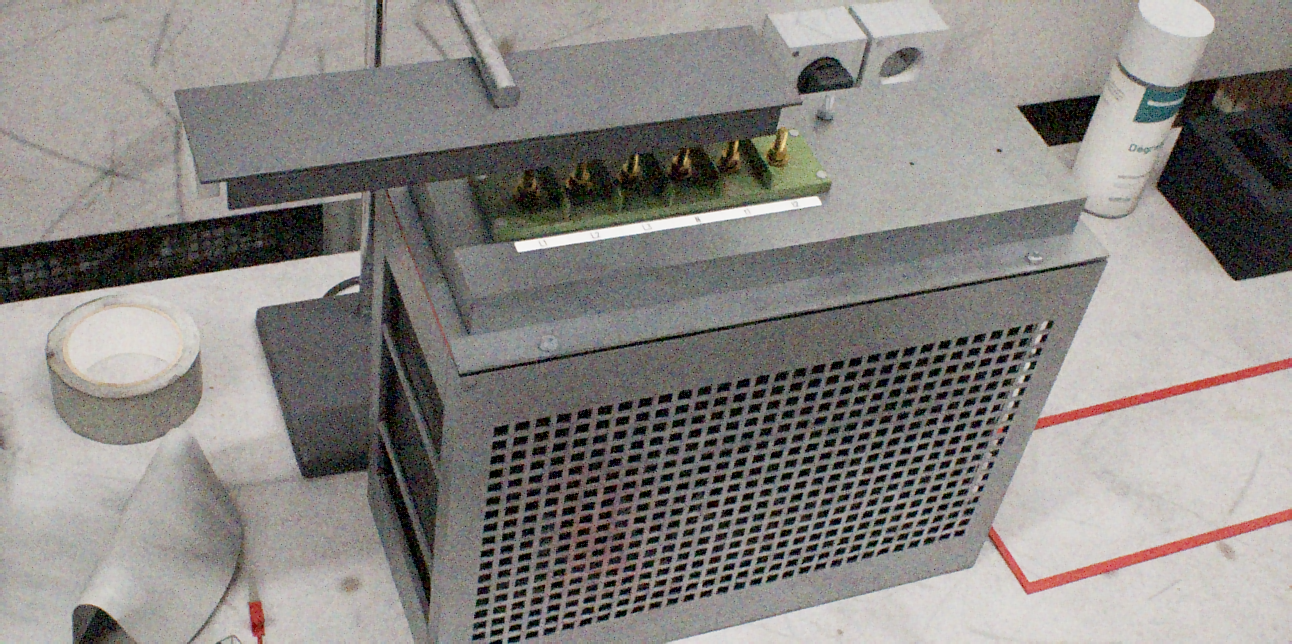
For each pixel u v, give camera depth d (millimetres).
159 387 1171
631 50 904
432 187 923
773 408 992
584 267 894
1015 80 1513
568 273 889
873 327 970
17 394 1212
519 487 955
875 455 1172
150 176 1244
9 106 1160
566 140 851
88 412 1171
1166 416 1354
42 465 1171
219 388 1241
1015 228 991
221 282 1318
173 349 1233
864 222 951
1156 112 1438
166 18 1156
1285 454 1342
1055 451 1310
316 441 1190
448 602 1010
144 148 1225
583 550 1023
